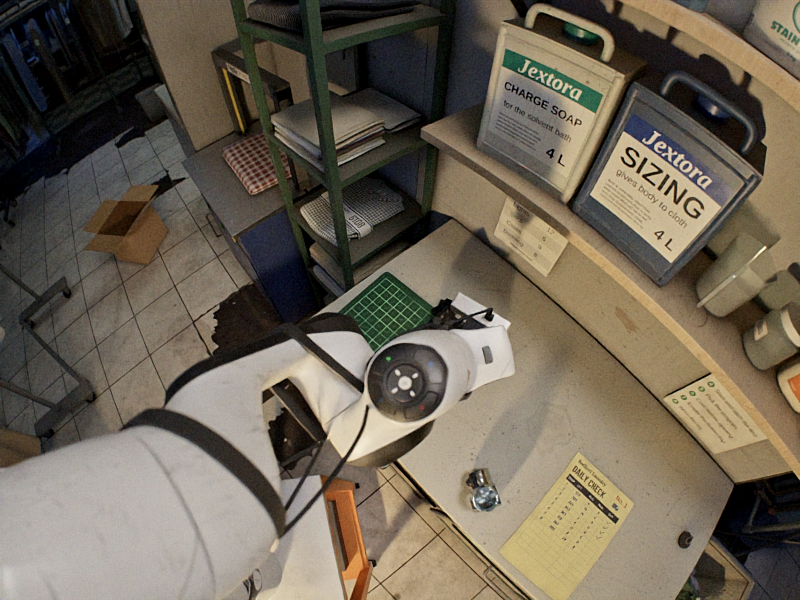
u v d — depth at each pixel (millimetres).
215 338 1783
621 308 741
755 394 355
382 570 1238
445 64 698
